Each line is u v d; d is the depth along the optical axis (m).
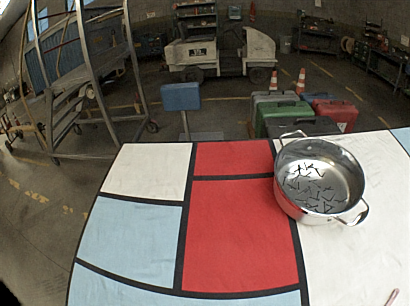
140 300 0.209
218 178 0.518
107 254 0.297
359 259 0.232
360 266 0.214
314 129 1.042
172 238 0.361
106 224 0.373
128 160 0.589
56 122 1.261
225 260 0.313
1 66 4.261
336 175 0.470
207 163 0.570
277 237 0.348
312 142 0.507
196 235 0.370
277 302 0.207
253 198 0.452
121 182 0.505
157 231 0.375
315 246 0.306
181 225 0.393
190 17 4.869
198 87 0.962
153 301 0.213
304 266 0.270
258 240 0.349
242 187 0.485
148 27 4.977
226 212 0.422
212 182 0.507
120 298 0.200
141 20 4.806
